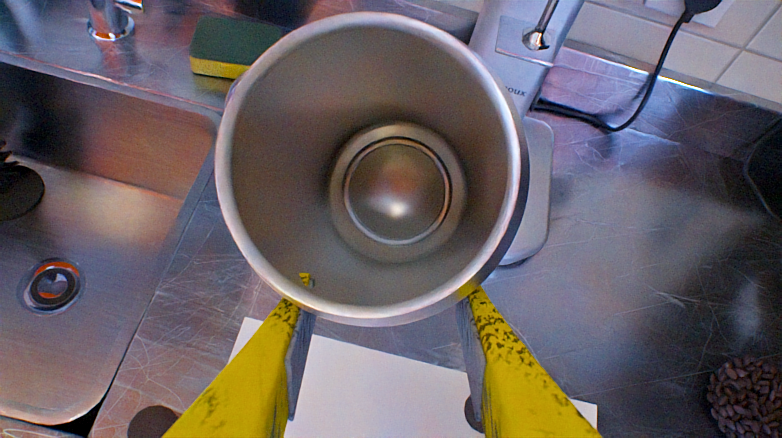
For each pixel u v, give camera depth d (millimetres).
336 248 231
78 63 626
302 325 129
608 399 535
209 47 631
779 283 648
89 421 463
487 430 111
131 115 646
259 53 640
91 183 762
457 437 489
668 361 568
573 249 619
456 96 170
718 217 684
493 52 538
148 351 480
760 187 726
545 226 590
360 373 503
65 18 658
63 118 674
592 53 658
